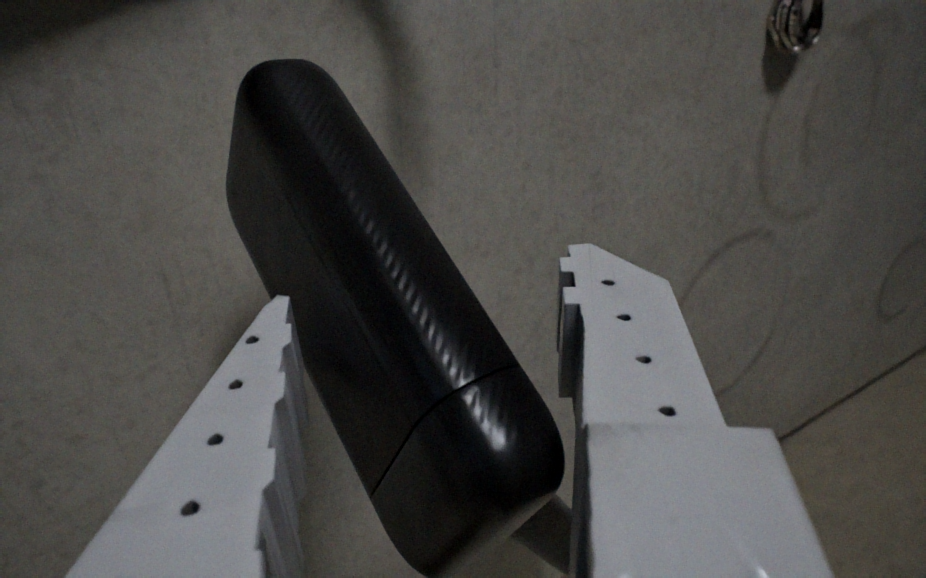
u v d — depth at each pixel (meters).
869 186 0.330
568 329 0.101
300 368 0.103
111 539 0.066
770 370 0.345
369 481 0.104
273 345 0.094
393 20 0.167
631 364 0.085
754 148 0.268
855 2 0.268
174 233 0.158
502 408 0.086
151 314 0.162
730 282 0.294
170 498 0.071
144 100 0.144
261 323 0.099
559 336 0.115
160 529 0.067
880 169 0.329
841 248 0.338
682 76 0.230
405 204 0.103
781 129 0.273
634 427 0.062
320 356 0.108
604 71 0.211
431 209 0.194
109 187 0.146
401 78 0.174
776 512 0.054
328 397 0.110
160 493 0.071
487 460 0.082
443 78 0.181
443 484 0.086
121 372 0.163
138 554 0.065
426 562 0.097
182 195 0.155
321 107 0.109
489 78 0.189
